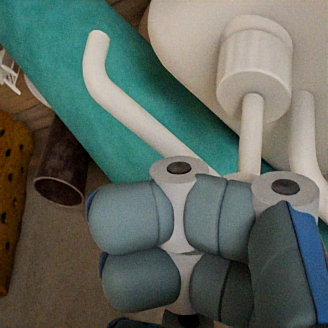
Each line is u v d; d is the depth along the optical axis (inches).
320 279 5.25
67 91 16.92
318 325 4.44
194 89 12.44
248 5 9.97
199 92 12.48
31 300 33.51
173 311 8.37
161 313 26.79
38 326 32.10
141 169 15.37
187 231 7.28
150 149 15.20
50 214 35.84
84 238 32.69
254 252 6.15
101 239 7.15
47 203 36.56
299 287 4.91
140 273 7.83
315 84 11.31
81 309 30.39
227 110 10.75
